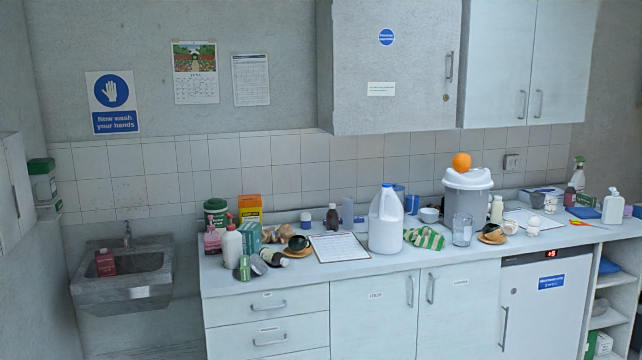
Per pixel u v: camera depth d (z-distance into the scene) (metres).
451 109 2.176
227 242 1.845
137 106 2.101
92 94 2.036
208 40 2.106
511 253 2.047
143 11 2.010
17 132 1.409
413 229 2.240
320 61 2.178
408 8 2.003
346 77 2.009
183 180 2.231
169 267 2.008
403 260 1.933
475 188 2.129
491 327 2.153
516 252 2.053
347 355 1.983
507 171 2.694
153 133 2.147
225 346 1.824
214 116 2.199
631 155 2.916
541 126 2.678
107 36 1.998
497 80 2.176
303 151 2.348
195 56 2.109
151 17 2.024
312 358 1.942
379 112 2.088
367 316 1.959
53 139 2.044
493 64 2.150
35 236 1.816
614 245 2.495
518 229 2.247
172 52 2.080
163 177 2.203
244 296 1.791
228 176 2.282
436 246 2.040
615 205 2.263
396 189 2.324
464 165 2.202
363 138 2.414
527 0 2.113
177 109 2.148
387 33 2.006
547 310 2.268
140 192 2.193
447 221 2.264
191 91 2.143
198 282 2.385
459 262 1.987
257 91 2.220
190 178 2.237
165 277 1.960
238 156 2.270
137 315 2.345
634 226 2.254
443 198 2.419
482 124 2.214
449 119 2.187
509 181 2.715
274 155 2.315
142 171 2.171
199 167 2.235
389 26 2.001
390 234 1.959
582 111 2.345
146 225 2.245
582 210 2.464
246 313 1.811
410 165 2.522
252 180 2.318
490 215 2.340
